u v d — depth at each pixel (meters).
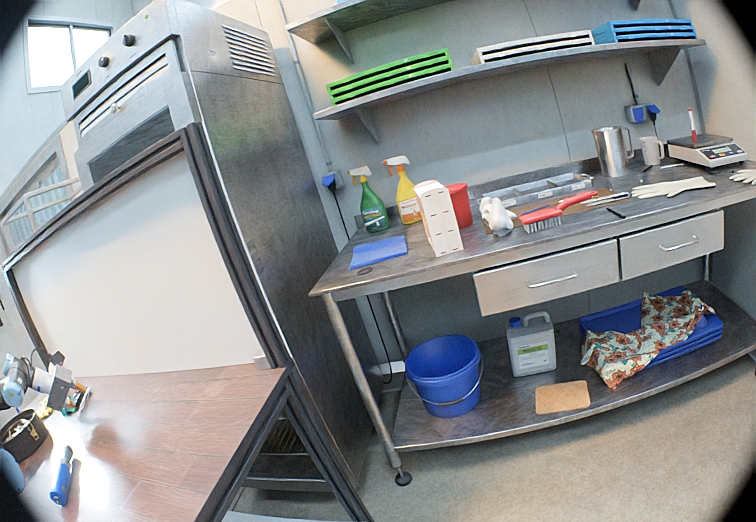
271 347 0.816
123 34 0.813
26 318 1.064
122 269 0.877
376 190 1.718
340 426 1.327
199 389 0.830
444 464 1.412
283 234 1.273
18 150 2.641
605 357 1.247
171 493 0.490
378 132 1.625
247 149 1.141
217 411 0.718
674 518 0.721
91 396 0.932
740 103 0.923
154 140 1.386
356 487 1.397
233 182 1.032
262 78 1.330
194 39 0.907
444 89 1.513
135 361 0.997
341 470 0.961
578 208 1.070
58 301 1.000
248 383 0.803
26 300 1.063
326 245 1.632
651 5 1.149
